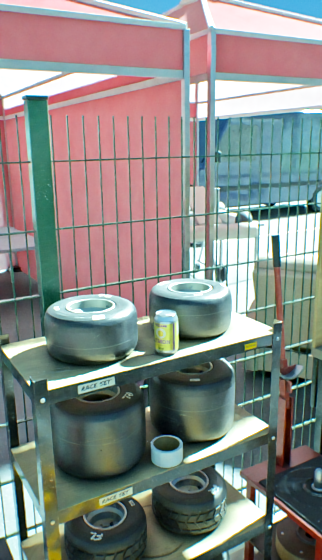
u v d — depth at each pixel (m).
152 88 3.553
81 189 4.958
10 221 7.326
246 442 1.598
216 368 1.624
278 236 1.907
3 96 6.847
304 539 1.948
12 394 1.556
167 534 1.681
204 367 1.693
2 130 7.014
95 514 1.640
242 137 11.495
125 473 1.450
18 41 2.669
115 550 1.484
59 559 1.334
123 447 1.405
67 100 4.925
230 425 1.625
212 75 3.266
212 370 1.611
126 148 4.026
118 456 1.403
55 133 5.357
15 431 1.587
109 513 1.655
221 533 1.681
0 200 7.197
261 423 1.695
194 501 1.645
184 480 1.807
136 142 3.865
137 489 1.419
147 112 3.657
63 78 4.950
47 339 1.378
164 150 3.529
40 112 1.436
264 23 5.029
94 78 4.345
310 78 3.691
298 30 4.934
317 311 2.141
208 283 1.622
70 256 5.460
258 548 2.020
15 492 1.594
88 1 3.352
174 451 1.466
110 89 4.101
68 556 1.557
